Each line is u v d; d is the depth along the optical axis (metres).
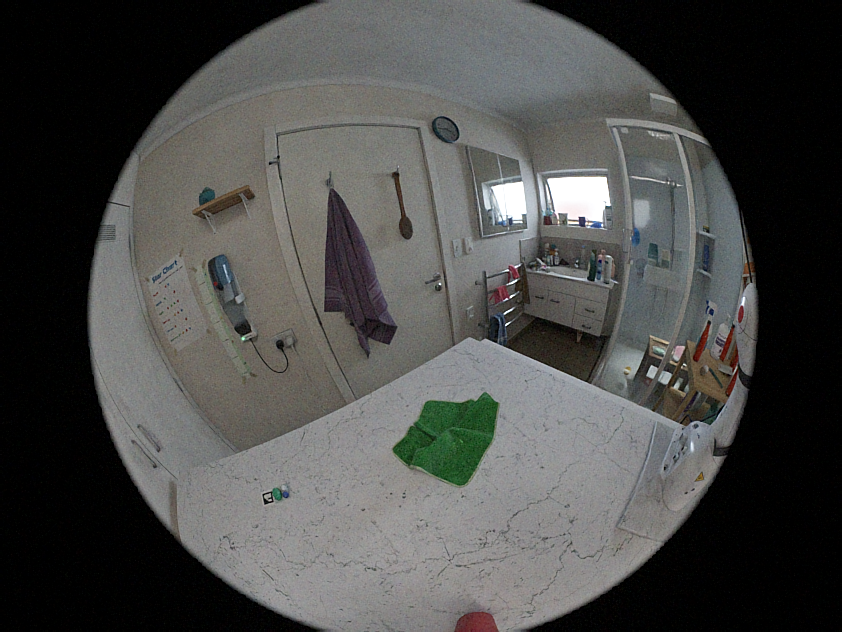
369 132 0.785
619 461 0.200
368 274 0.897
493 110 1.100
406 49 0.379
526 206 1.683
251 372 0.787
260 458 0.338
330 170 0.766
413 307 1.263
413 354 1.364
